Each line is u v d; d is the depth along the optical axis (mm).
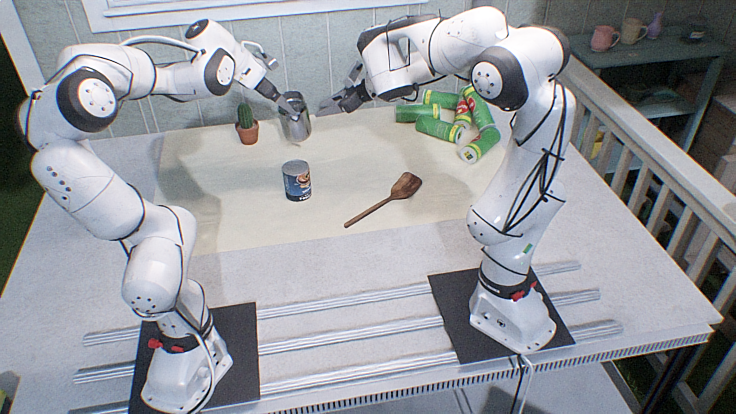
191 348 1217
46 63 2246
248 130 2049
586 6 2545
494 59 965
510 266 1263
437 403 1853
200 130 2199
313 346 1382
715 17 2711
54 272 1601
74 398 1280
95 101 936
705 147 2765
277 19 2316
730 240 1640
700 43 2506
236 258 1632
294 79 2499
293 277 1567
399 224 1734
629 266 1573
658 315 1434
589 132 2323
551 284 1526
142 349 1352
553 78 1007
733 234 1594
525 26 1074
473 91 2081
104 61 1032
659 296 1484
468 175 1927
